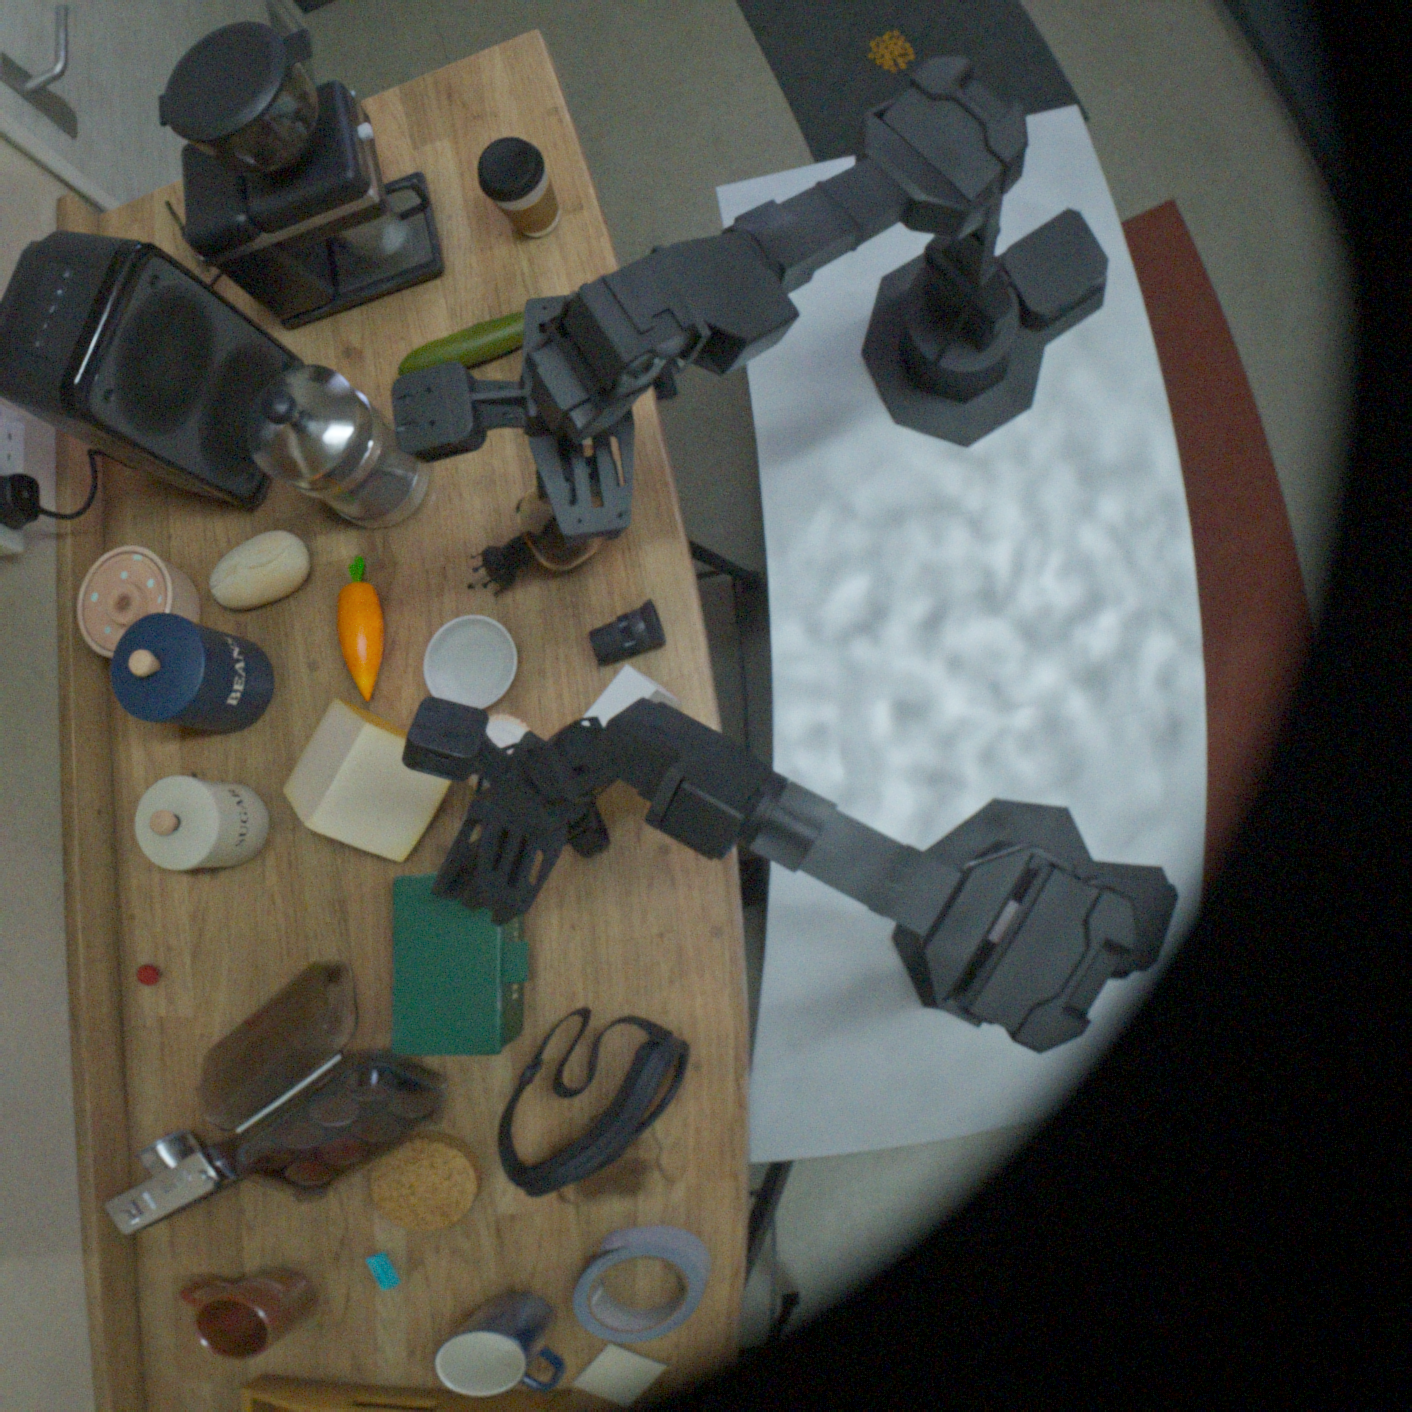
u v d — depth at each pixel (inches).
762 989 28.27
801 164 68.73
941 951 14.67
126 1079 34.51
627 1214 22.43
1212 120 47.29
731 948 25.52
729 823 18.62
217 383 39.26
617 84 80.66
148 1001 35.72
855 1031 25.24
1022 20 59.98
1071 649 26.42
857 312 36.84
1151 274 48.41
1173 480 25.67
